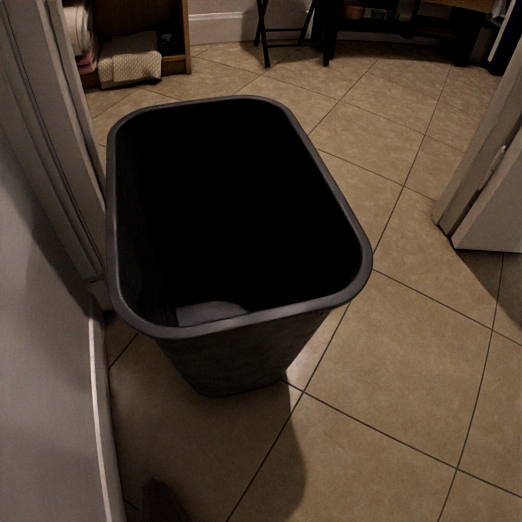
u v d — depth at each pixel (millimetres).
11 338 326
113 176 411
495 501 522
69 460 386
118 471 545
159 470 555
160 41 1304
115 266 338
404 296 780
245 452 582
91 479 435
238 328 309
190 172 603
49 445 347
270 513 524
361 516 521
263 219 682
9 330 325
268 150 578
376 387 659
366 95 1297
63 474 357
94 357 587
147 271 503
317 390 653
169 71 1309
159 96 1217
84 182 490
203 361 408
